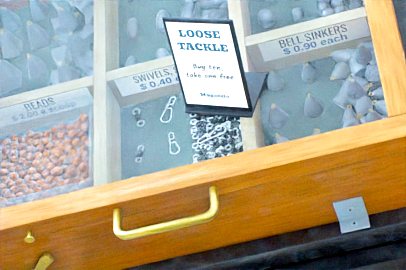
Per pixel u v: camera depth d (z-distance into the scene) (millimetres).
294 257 992
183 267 1002
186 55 952
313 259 1001
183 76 968
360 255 990
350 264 987
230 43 927
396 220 970
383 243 990
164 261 1012
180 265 1004
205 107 981
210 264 996
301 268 999
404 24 1098
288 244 986
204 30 929
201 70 956
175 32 941
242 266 998
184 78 969
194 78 965
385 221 972
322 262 996
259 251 990
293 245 984
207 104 978
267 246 990
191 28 932
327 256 999
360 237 976
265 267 1001
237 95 959
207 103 977
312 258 1000
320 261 998
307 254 990
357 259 988
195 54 948
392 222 969
